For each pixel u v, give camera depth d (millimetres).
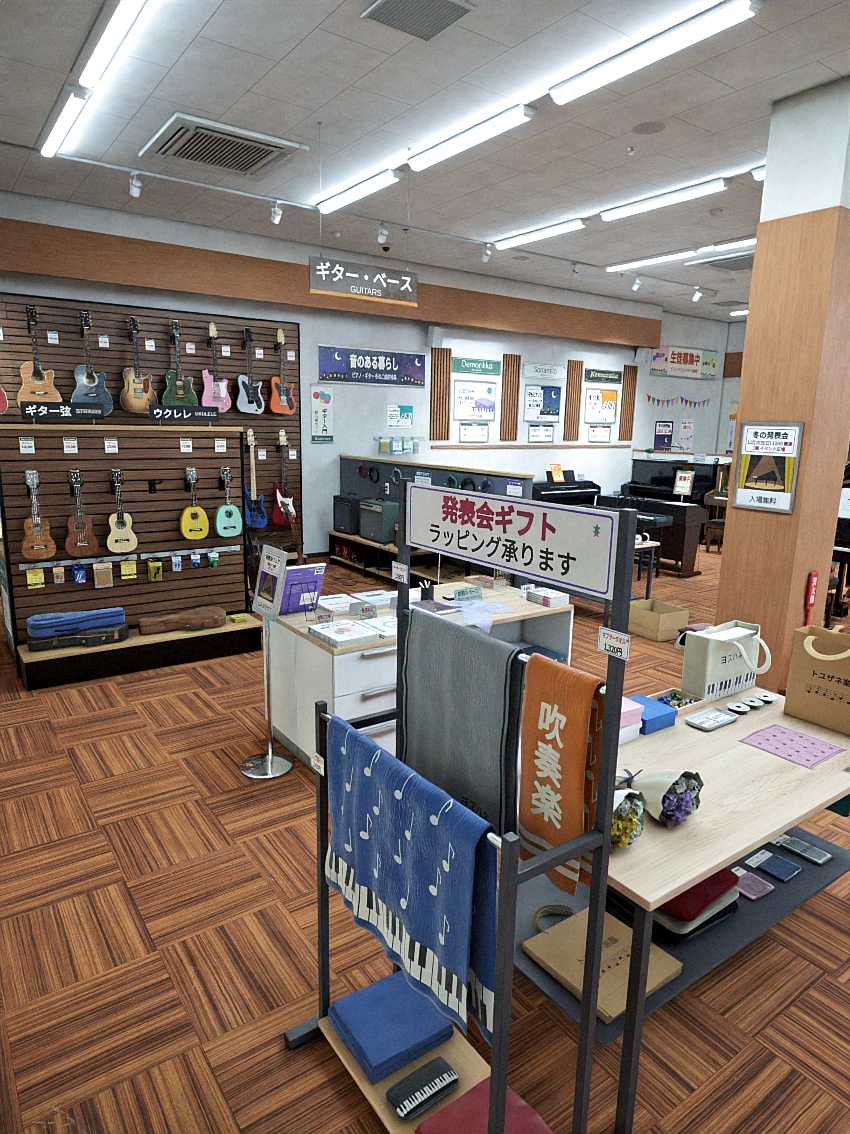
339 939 2486
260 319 8268
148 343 7614
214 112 4641
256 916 2592
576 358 11339
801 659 2621
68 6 3465
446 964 1481
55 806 3285
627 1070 1768
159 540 5235
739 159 5257
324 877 2010
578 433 11639
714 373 13479
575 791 1497
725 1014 2205
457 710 1808
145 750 3850
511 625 4542
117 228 6960
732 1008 2228
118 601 5145
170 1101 1887
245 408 8176
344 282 5067
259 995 2239
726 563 4881
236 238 7629
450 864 1437
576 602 7231
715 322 13233
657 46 3642
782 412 4462
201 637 5245
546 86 4181
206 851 2971
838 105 4035
